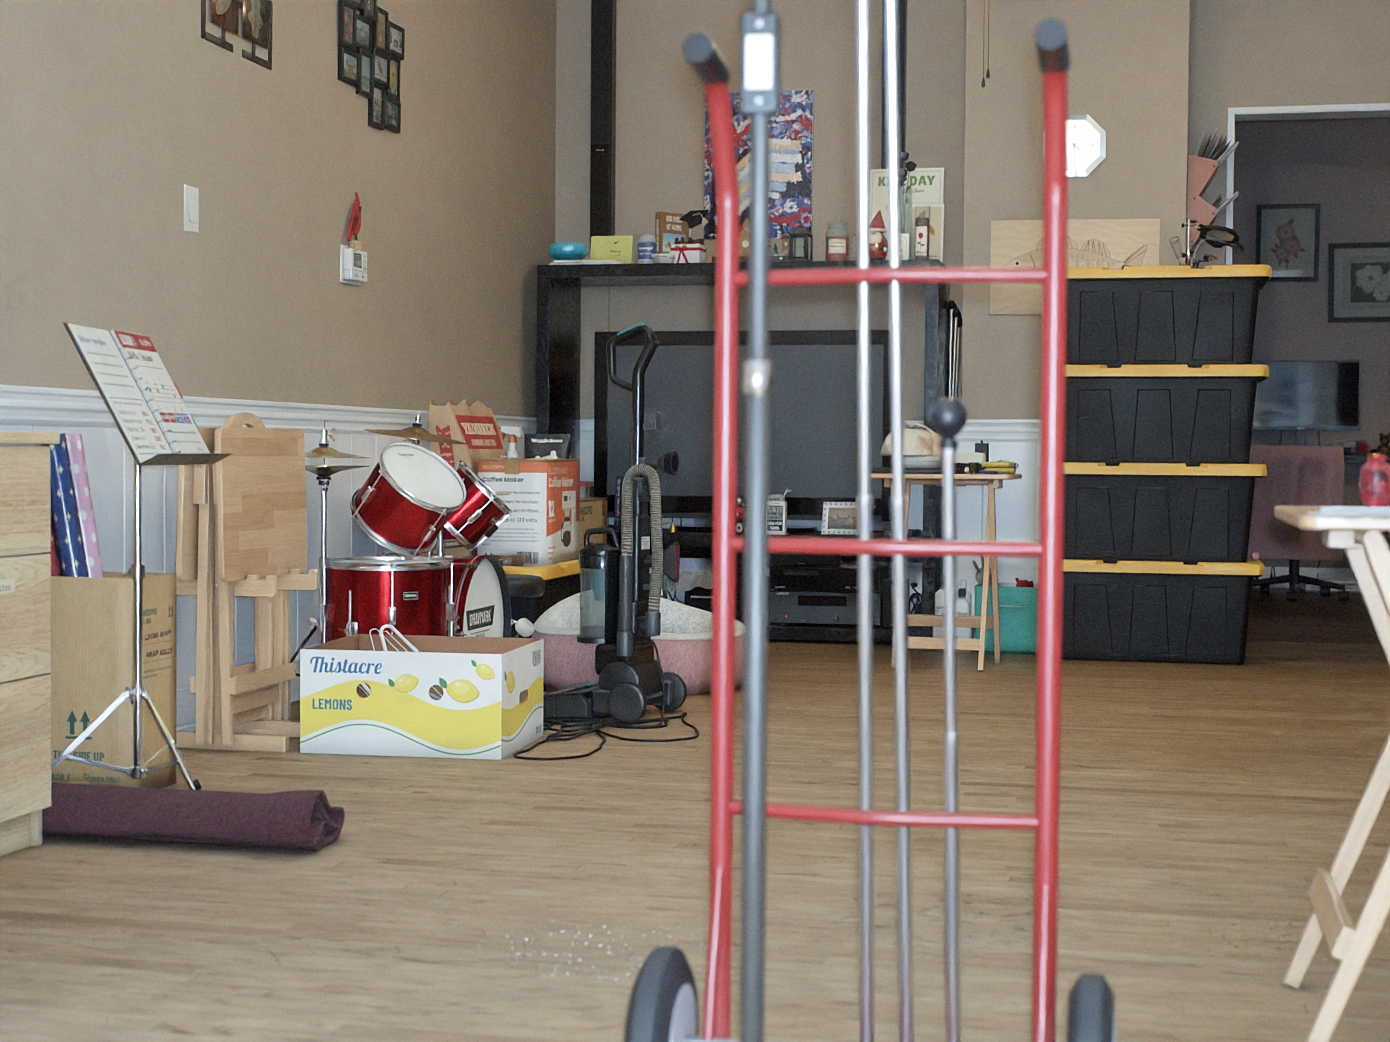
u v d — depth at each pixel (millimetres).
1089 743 5031
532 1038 2470
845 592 7634
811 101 8063
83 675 4157
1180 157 7428
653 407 7965
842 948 2931
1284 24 7741
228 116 5354
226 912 3128
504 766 4593
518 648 4840
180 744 4829
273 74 5626
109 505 4743
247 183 5473
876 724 5352
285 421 5693
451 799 4154
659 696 5554
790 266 7587
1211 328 6928
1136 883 3391
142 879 3362
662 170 8230
